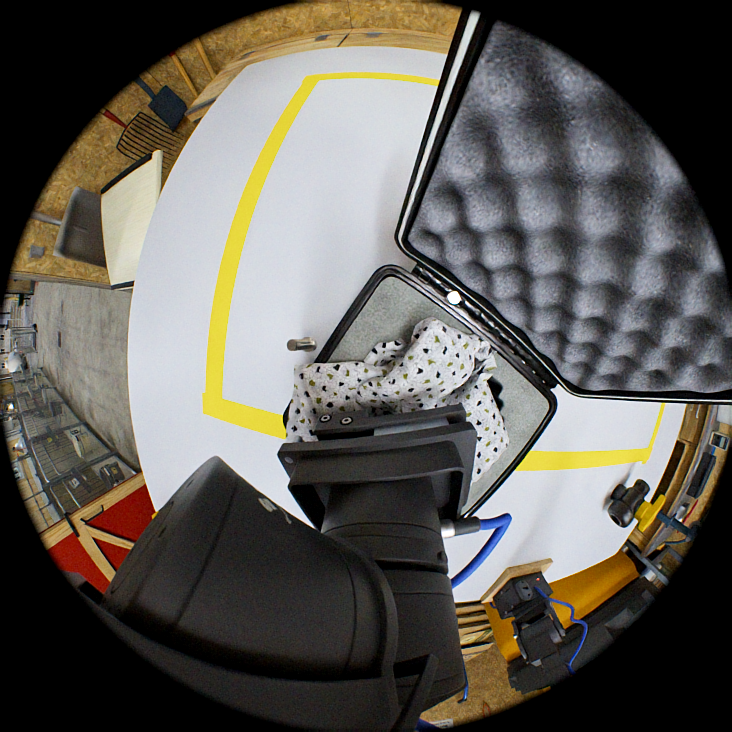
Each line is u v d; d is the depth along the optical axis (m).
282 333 0.253
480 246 0.115
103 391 1.370
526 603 0.207
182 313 0.259
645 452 0.238
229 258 0.245
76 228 0.306
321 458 0.102
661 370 0.062
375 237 0.234
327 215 0.233
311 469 0.096
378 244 0.235
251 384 0.263
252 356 0.259
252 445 0.274
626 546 0.524
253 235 0.240
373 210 0.230
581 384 0.145
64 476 0.647
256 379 0.262
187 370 0.268
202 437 0.280
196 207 0.238
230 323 0.256
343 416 0.129
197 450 0.284
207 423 0.276
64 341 1.406
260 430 0.270
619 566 0.330
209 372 0.265
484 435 0.154
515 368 0.176
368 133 0.213
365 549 0.057
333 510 0.081
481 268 0.139
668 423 0.224
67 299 1.319
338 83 0.194
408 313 0.175
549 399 0.173
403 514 0.071
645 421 0.231
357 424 0.119
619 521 0.193
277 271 0.245
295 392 0.173
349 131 0.213
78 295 1.283
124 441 1.412
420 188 0.093
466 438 0.097
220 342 0.259
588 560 0.281
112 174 0.364
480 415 0.155
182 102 0.411
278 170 0.227
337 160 0.222
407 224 0.127
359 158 0.220
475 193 0.084
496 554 0.279
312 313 0.248
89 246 0.422
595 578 0.365
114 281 0.515
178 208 0.239
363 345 0.181
